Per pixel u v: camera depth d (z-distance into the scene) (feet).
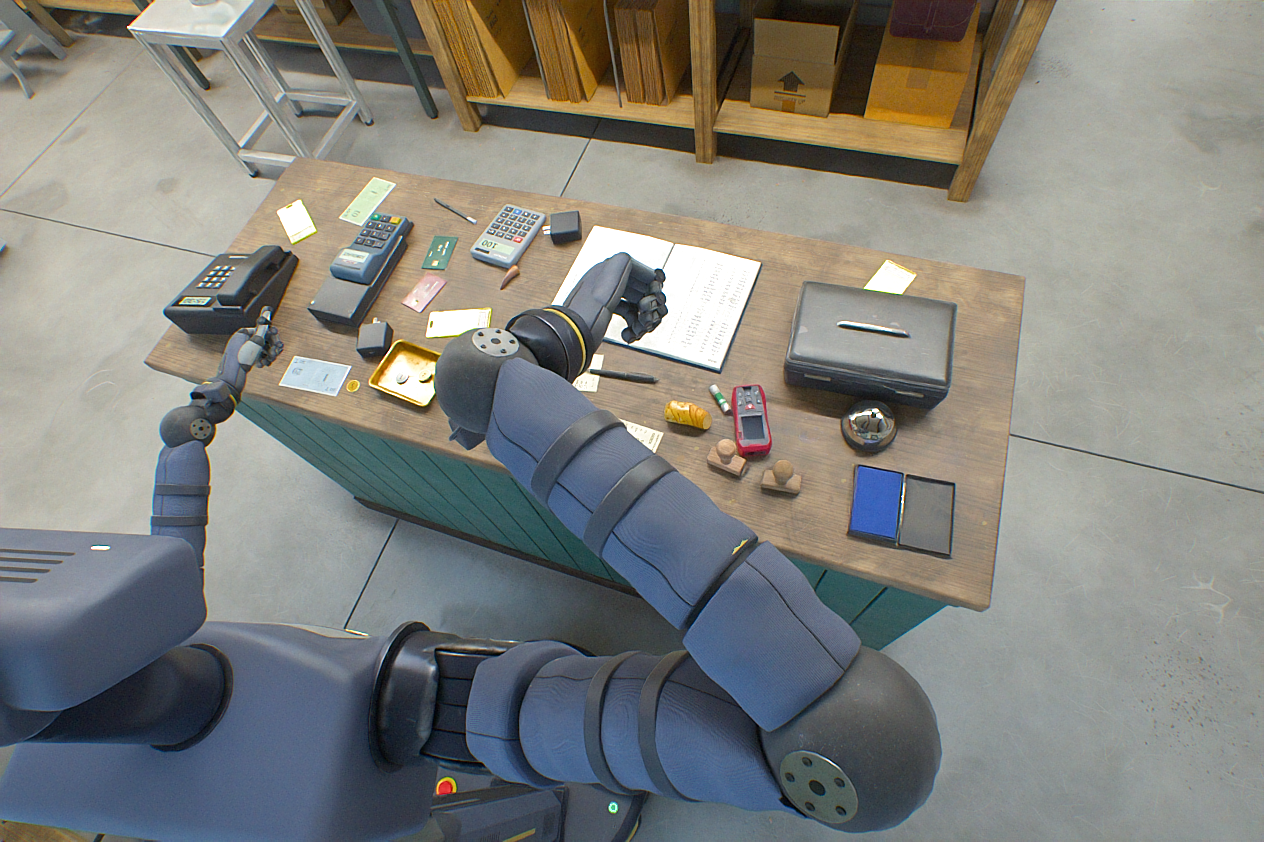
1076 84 8.434
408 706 1.721
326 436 4.731
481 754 1.627
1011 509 6.099
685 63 8.634
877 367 3.265
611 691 1.420
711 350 3.704
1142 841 4.876
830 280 3.864
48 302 9.063
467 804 3.275
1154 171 7.648
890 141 7.639
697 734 1.224
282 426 4.941
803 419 3.484
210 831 1.537
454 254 4.340
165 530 3.079
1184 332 6.680
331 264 4.185
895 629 4.150
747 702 1.130
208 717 1.631
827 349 3.346
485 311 4.082
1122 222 7.381
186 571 1.339
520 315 1.572
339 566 6.699
